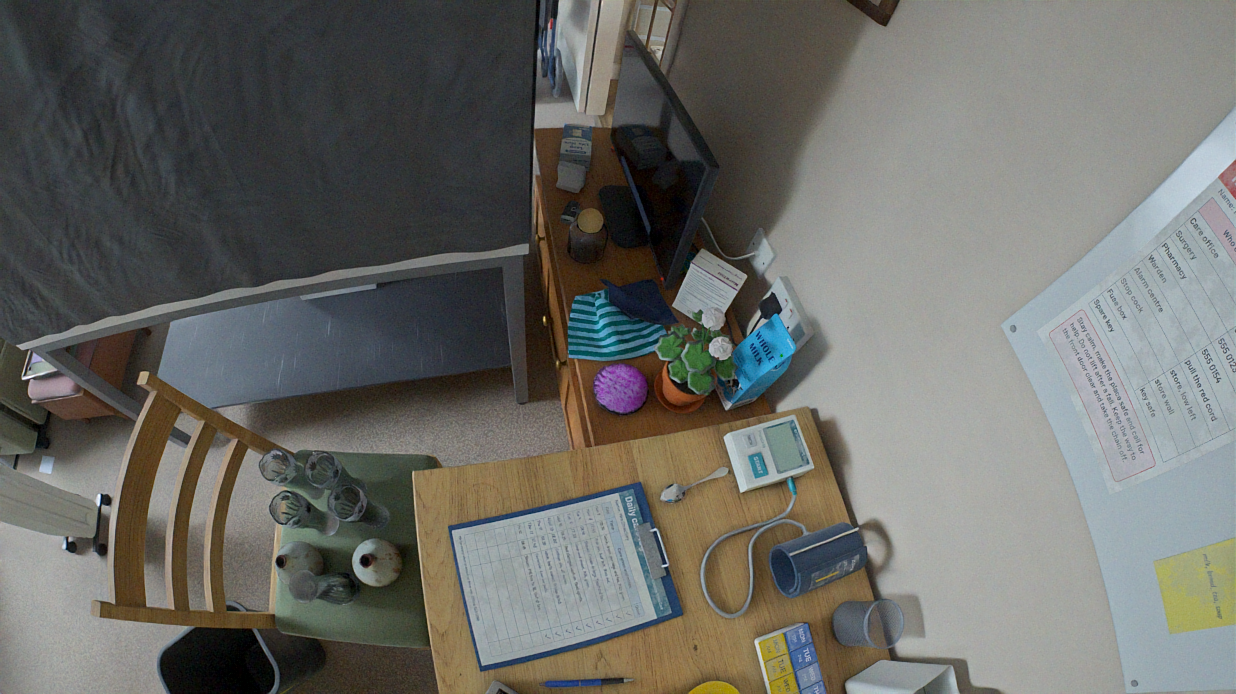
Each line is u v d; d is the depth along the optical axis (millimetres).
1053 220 353
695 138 760
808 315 847
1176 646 177
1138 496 260
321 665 960
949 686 457
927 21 440
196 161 447
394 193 635
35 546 791
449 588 589
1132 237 259
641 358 1001
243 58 367
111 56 263
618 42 2541
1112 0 198
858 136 633
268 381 1173
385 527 850
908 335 605
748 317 1078
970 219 467
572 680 545
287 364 1213
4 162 249
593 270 1105
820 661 601
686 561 665
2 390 730
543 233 1454
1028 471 411
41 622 669
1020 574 407
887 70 538
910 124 527
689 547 677
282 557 679
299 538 795
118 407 857
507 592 598
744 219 1031
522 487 686
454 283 1461
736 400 916
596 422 910
